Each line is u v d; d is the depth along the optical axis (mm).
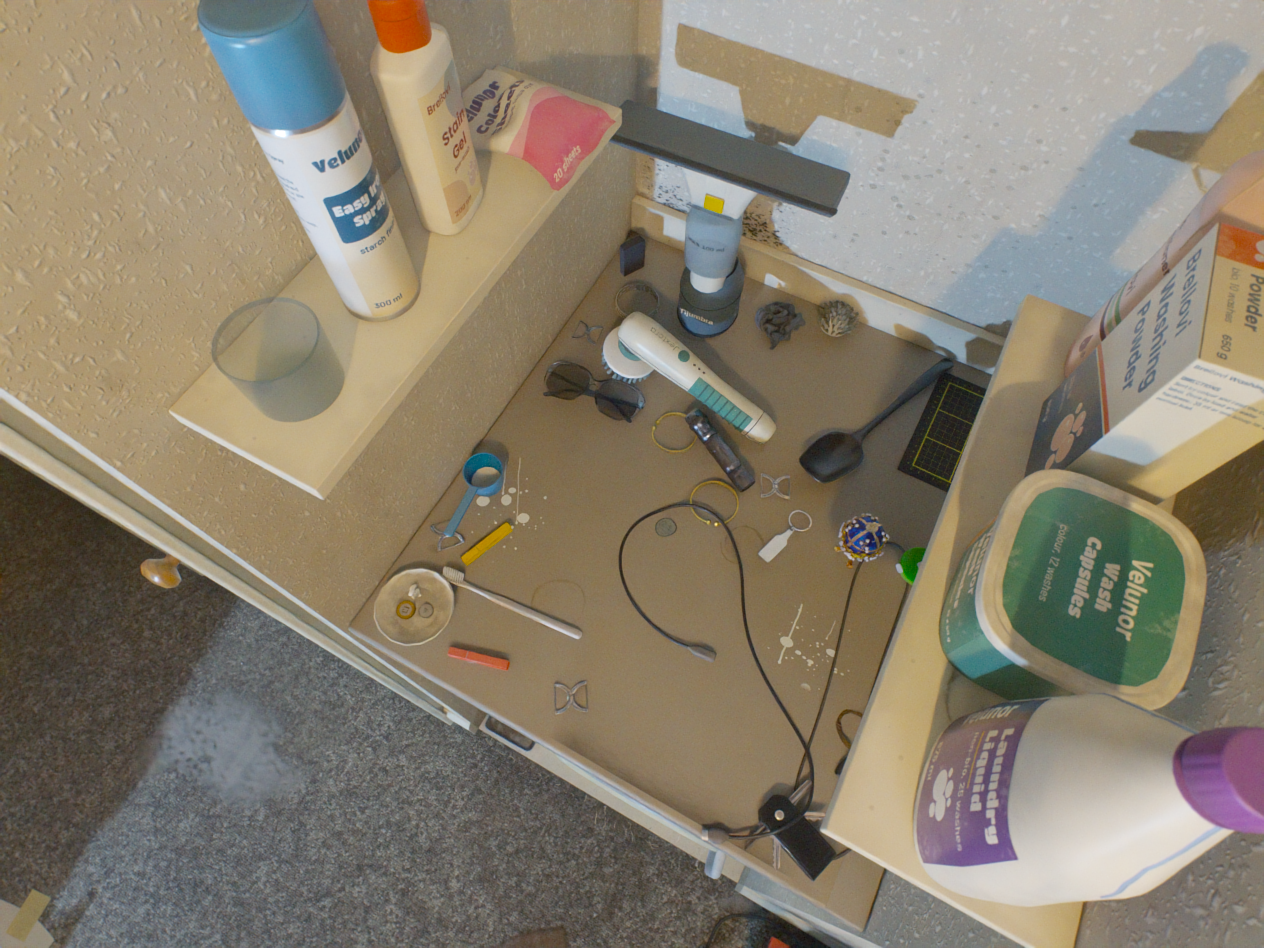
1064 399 531
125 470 487
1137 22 632
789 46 799
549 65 733
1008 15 675
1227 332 372
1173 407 396
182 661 1742
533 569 895
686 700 825
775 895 1160
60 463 507
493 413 982
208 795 1611
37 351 400
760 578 889
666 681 835
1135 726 290
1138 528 438
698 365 940
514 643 855
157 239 435
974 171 812
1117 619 414
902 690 479
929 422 983
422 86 453
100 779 1626
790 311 1046
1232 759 239
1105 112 701
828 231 978
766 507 931
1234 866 337
